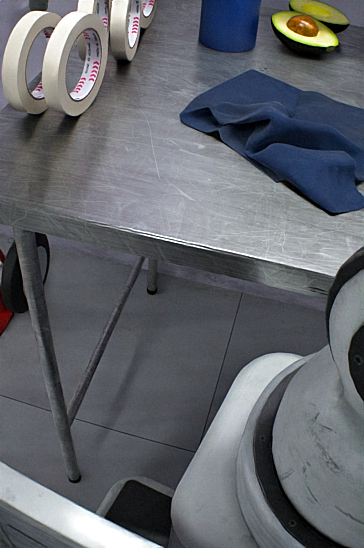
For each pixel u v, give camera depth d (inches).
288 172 20.84
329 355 14.23
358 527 12.34
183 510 16.12
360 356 10.33
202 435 44.86
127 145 22.49
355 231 19.69
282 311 54.23
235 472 16.60
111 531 13.62
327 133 21.88
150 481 34.71
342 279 10.73
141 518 32.86
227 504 16.25
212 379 48.60
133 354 49.96
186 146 22.65
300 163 20.81
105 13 27.55
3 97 46.50
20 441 43.45
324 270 18.27
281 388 16.82
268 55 29.26
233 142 22.96
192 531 15.66
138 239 19.35
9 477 14.43
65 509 13.95
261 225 19.60
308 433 12.42
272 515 14.13
